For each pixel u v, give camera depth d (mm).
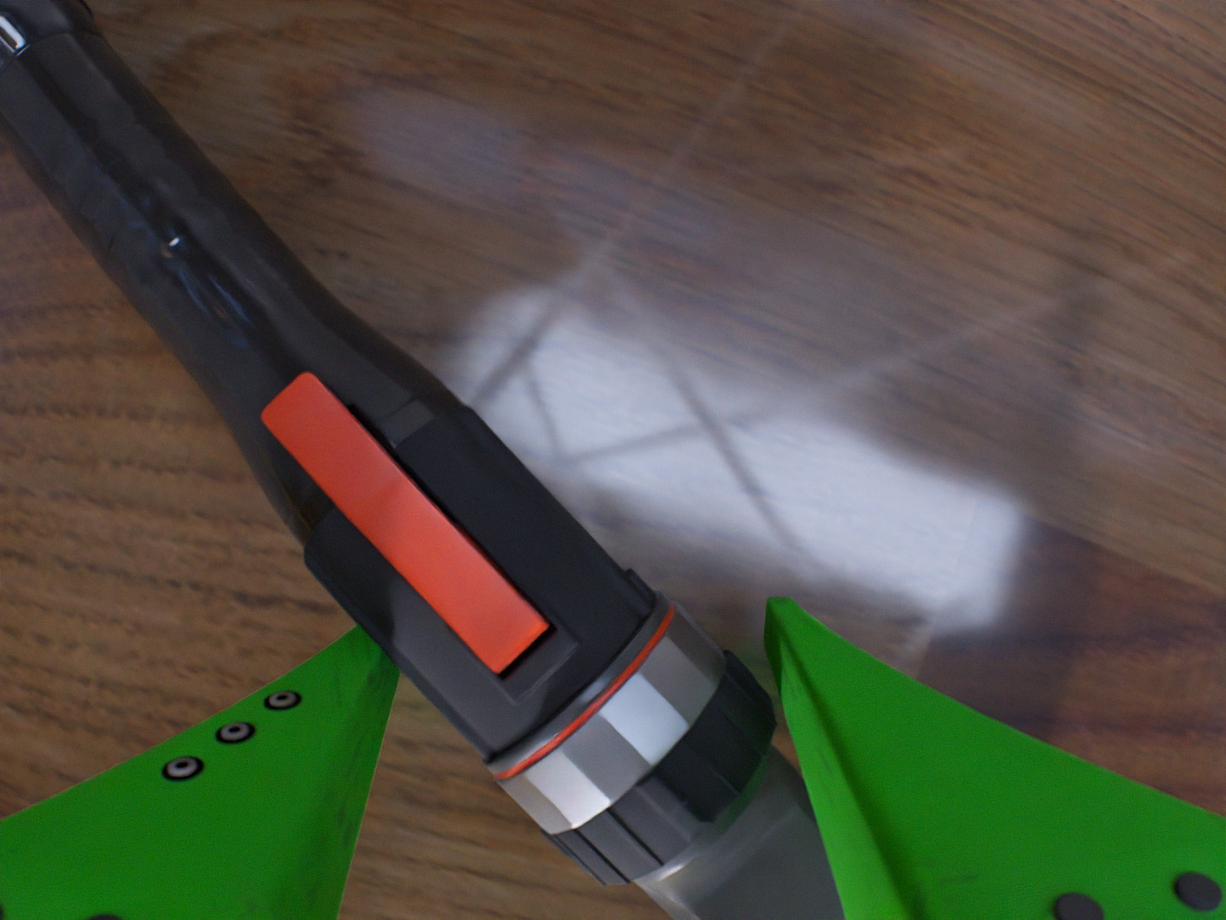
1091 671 154
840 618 152
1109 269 158
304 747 94
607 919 147
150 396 147
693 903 122
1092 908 67
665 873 116
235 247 121
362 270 150
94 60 124
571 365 151
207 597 145
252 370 118
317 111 151
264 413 109
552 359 151
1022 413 156
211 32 150
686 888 120
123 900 69
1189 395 158
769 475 152
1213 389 158
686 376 152
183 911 68
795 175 155
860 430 154
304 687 108
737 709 120
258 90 150
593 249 152
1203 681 155
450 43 153
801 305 154
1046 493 155
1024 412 156
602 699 112
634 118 154
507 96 153
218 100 150
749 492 152
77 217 121
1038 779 86
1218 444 158
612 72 154
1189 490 157
